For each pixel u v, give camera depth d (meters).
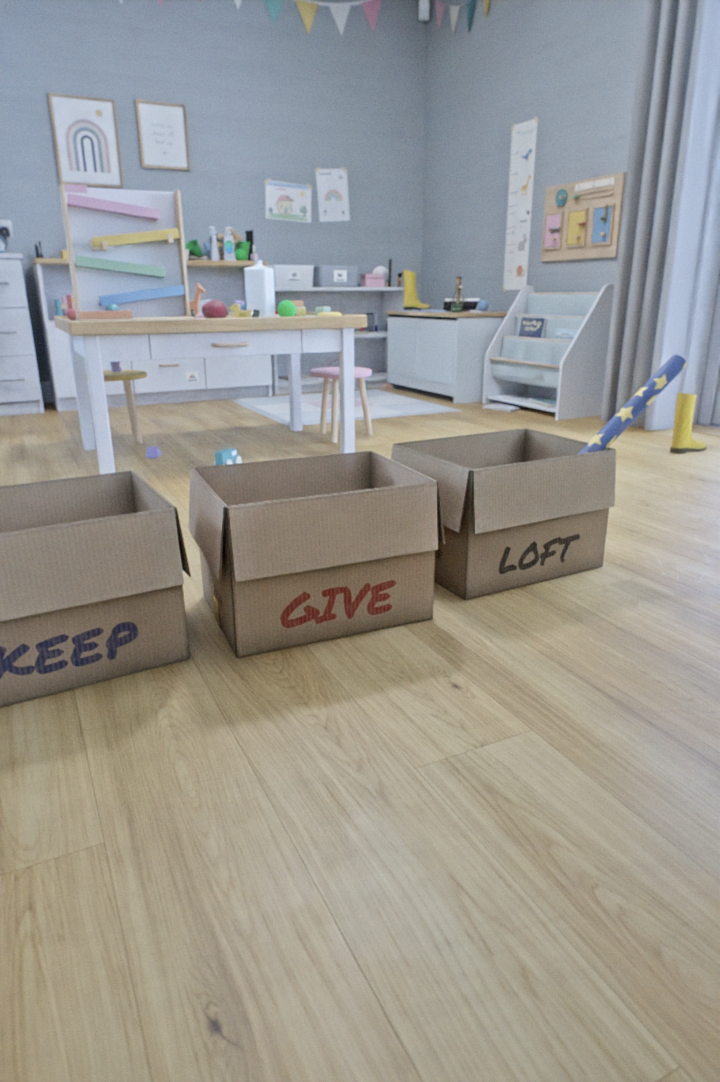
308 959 0.663
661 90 2.810
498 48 3.861
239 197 4.227
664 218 2.893
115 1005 0.621
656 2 2.784
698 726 1.013
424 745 0.975
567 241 3.577
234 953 0.670
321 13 4.128
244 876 0.758
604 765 0.931
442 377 3.996
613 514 1.976
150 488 1.233
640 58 2.846
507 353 3.833
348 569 1.242
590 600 1.428
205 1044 0.589
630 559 1.644
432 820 0.836
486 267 4.243
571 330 3.460
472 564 1.409
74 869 0.769
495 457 1.729
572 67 3.418
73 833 0.820
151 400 3.998
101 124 3.797
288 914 0.711
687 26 2.673
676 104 2.756
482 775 0.914
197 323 2.306
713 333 3.146
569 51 3.420
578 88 3.404
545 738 0.988
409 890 0.739
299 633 1.243
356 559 1.225
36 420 3.513
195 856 0.785
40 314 3.889
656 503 2.075
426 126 4.576
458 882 0.748
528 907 0.717
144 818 0.843
